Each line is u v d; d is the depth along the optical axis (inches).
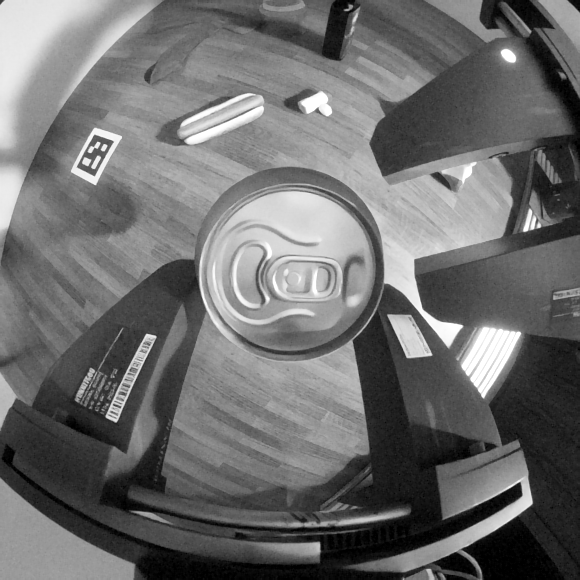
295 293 2.83
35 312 13.68
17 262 13.08
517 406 43.78
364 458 14.97
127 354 2.19
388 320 3.12
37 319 13.75
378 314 3.21
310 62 11.33
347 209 2.62
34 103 7.94
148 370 2.12
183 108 11.83
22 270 13.18
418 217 12.77
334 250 2.71
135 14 8.80
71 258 13.10
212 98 11.77
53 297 13.49
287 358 3.08
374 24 10.40
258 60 11.31
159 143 12.17
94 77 10.86
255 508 15.85
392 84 11.47
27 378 14.65
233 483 15.37
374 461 2.47
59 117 11.31
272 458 14.92
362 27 10.54
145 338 2.38
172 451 15.01
